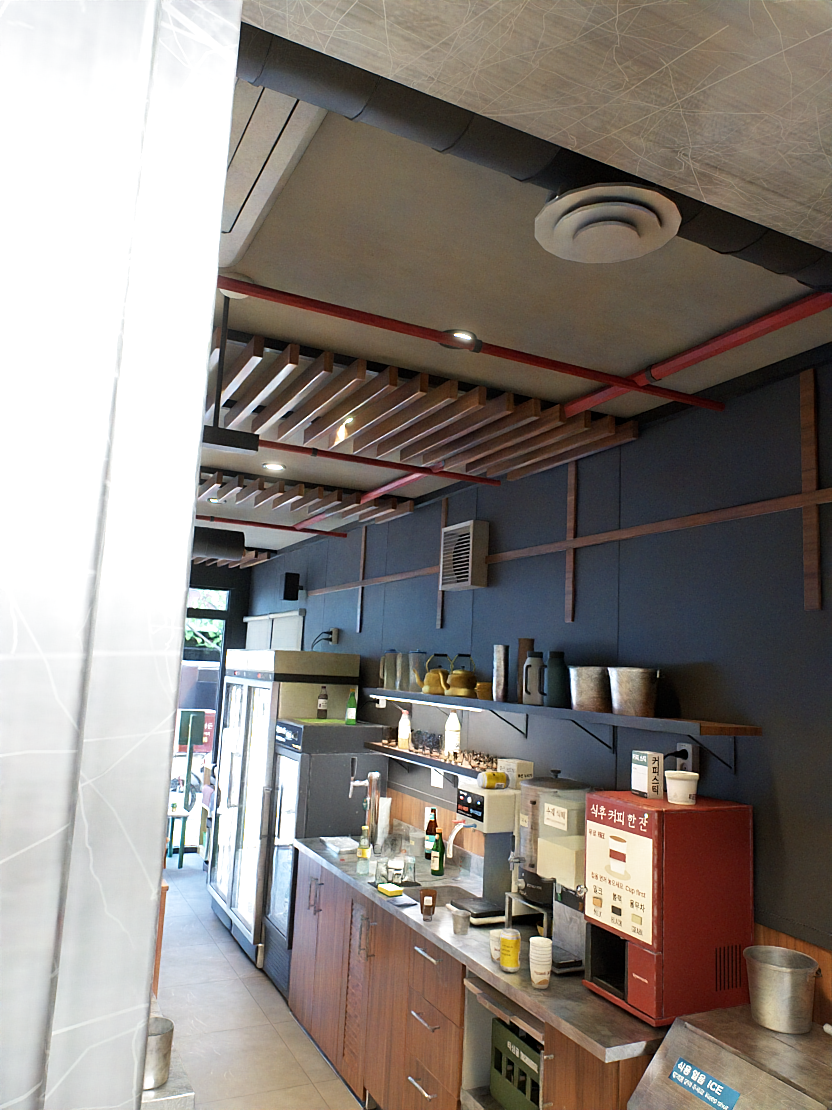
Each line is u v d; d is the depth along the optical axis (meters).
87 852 0.083
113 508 0.088
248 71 1.034
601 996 2.508
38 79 0.081
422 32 0.273
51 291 0.079
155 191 0.094
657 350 2.579
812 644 2.436
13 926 0.072
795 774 2.440
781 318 2.173
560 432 3.193
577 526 3.542
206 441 2.244
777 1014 2.170
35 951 0.073
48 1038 0.073
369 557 5.635
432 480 4.493
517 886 3.220
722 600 2.767
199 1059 3.842
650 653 3.051
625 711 2.842
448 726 4.106
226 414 3.342
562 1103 2.330
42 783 0.074
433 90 0.300
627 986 2.390
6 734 0.074
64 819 0.075
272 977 4.754
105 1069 0.082
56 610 0.076
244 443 2.291
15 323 0.078
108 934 0.083
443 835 4.293
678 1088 2.065
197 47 0.099
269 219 1.930
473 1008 2.880
